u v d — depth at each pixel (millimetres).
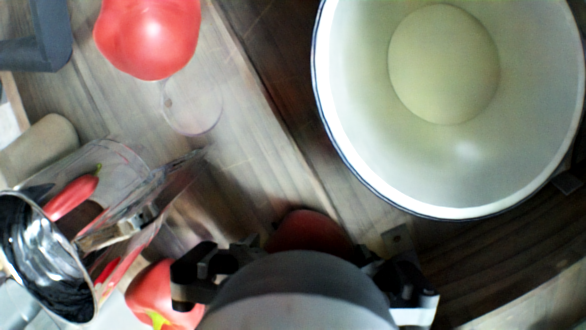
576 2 169
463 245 240
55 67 172
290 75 234
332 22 155
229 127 254
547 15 143
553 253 169
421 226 267
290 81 235
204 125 255
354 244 283
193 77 241
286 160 259
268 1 214
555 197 212
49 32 153
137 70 187
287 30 221
